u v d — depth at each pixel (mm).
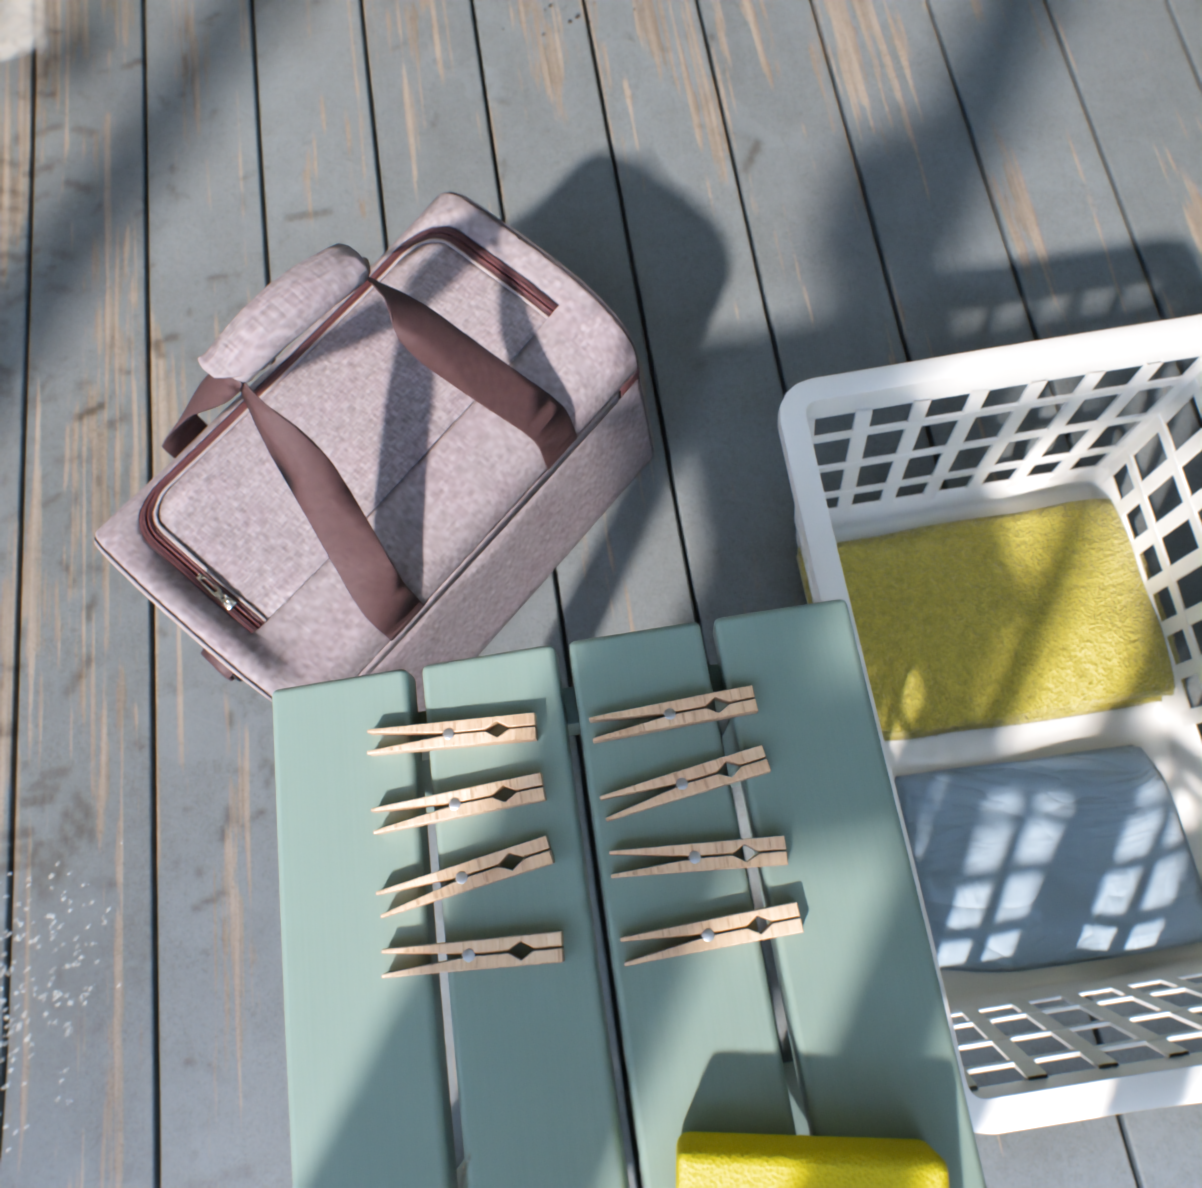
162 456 1103
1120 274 1116
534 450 830
